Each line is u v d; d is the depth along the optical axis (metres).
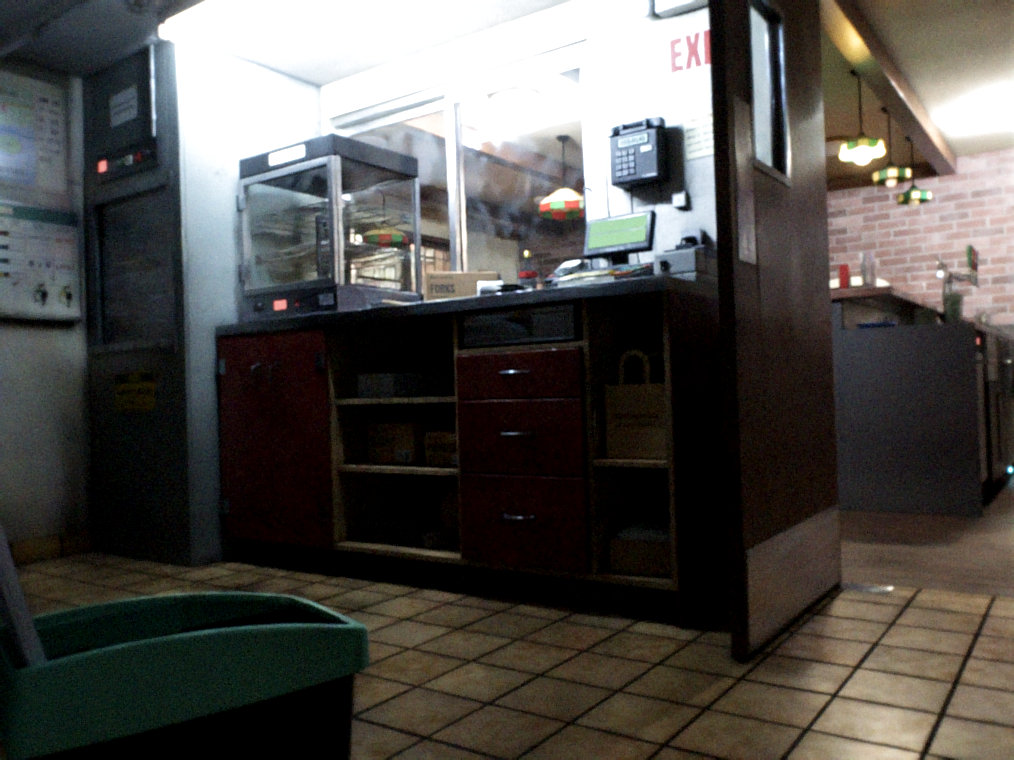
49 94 3.581
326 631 0.862
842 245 6.991
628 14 2.984
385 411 3.252
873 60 4.111
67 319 3.548
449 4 3.109
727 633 2.187
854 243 6.939
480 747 1.539
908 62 4.498
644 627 2.265
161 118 3.355
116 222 3.594
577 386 2.401
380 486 3.214
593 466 2.397
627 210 2.989
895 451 4.036
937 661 1.921
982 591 2.525
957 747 1.475
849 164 6.608
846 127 5.629
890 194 6.778
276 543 3.285
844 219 6.983
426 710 1.725
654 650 2.066
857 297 4.117
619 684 1.840
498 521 2.566
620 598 2.412
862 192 6.900
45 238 3.533
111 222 3.616
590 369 2.403
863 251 6.899
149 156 3.380
